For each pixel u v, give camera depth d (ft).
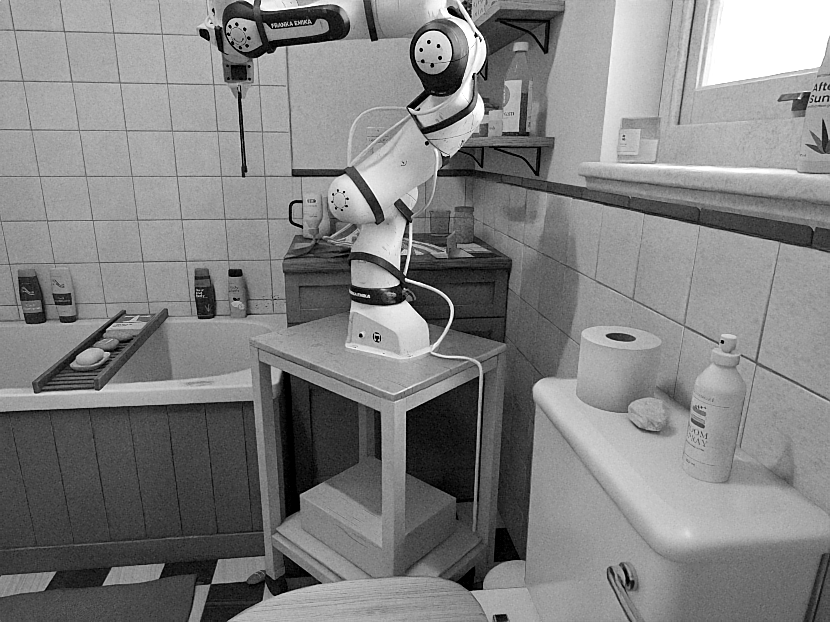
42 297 6.716
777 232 2.166
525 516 5.334
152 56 6.235
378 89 6.624
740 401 2.026
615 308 3.482
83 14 6.047
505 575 4.128
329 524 4.552
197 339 6.952
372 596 3.108
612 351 2.608
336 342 4.320
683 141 3.389
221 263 6.959
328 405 5.825
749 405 2.359
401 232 4.096
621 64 3.530
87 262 6.774
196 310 7.087
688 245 2.742
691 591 1.901
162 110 6.400
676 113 3.486
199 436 5.149
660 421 2.433
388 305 4.064
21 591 5.112
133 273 6.871
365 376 3.681
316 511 4.641
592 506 2.394
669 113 3.533
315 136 6.691
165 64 6.278
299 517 5.003
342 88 6.576
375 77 6.583
